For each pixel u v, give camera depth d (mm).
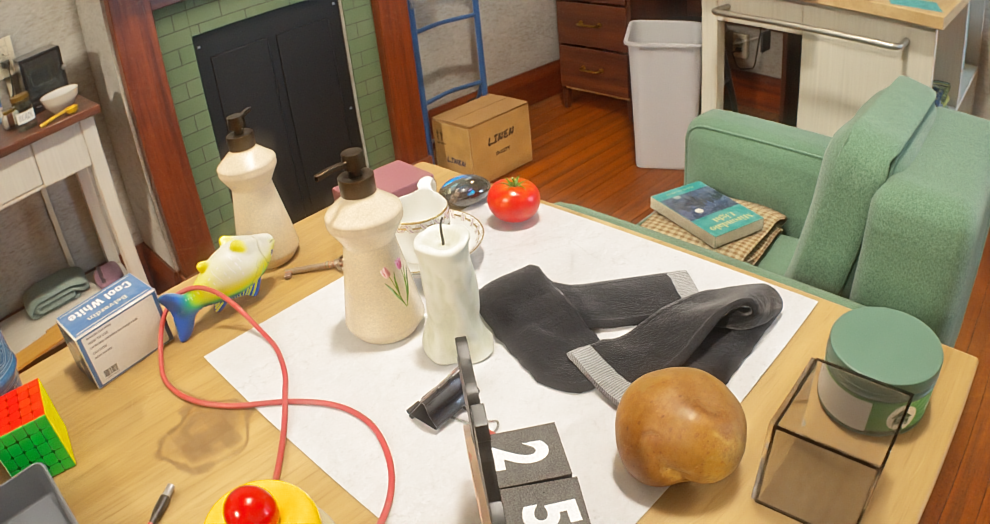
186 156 1808
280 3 1903
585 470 478
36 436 472
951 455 1273
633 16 2796
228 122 689
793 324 591
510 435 422
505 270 712
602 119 3103
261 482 303
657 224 1295
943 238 722
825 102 1504
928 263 750
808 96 1529
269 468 503
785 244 1274
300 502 292
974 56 2192
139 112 1658
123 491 482
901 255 775
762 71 3014
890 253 786
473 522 448
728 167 1394
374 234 562
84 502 470
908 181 769
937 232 726
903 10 1226
